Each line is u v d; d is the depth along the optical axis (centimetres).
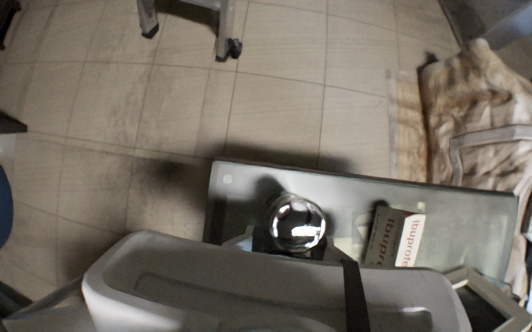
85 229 99.7
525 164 52.2
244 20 110.7
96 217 100.4
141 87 106.7
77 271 97.4
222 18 83.4
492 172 64.3
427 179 102.1
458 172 81.0
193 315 7.8
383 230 22.9
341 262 13.7
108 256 10.8
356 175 27.4
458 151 80.5
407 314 8.9
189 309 9.1
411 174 103.5
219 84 107.2
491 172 64.7
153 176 102.8
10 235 97.8
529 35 118.4
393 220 21.6
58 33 109.8
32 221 99.2
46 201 100.5
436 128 94.8
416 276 11.3
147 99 106.2
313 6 112.2
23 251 97.2
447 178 87.6
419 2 114.8
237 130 105.3
